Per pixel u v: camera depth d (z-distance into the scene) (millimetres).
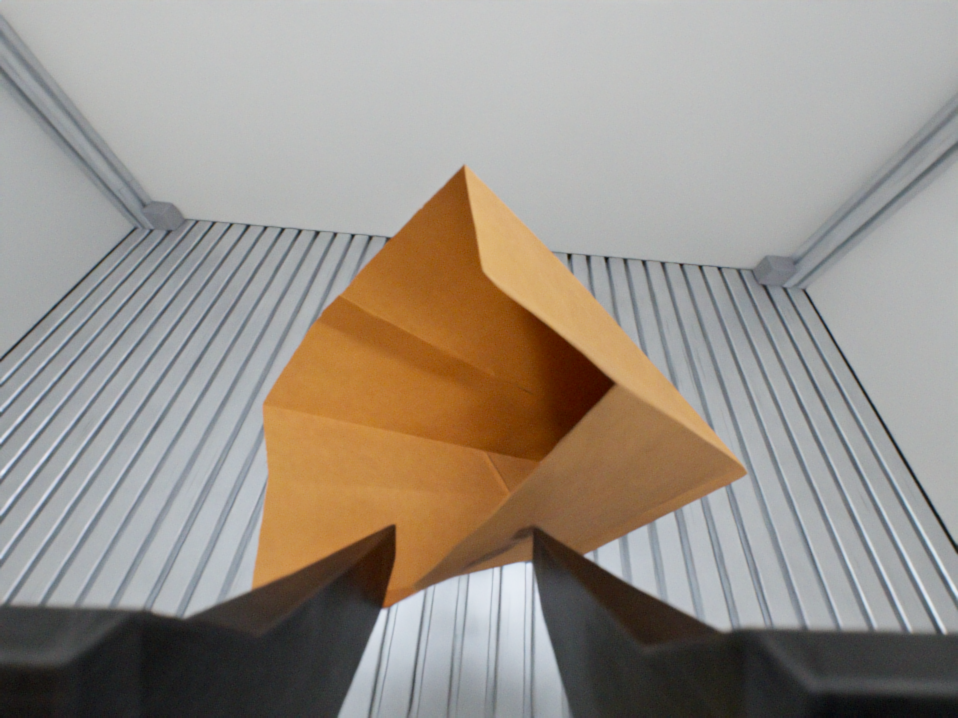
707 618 337
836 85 393
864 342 490
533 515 84
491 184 534
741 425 450
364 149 509
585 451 67
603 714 57
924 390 418
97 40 431
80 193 548
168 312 529
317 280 574
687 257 608
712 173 486
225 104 478
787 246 570
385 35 398
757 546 372
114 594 336
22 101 464
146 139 531
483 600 340
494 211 111
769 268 574
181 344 498
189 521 376
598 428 63
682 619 54
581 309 145
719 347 518
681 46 379
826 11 346
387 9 379
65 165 526
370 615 82
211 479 402
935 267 420
